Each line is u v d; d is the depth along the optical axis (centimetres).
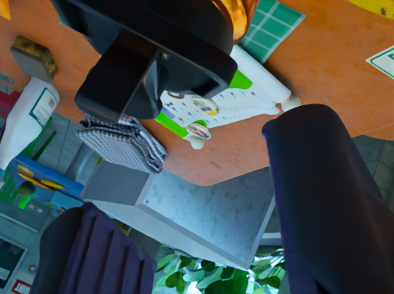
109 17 15.2
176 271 469.6
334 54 54.5
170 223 147.4
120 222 807.0
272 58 60.5
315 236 6.4
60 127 472.0
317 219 6.5
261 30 56.0
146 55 16.4
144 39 15.5
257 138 85.5
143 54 16.4
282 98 63.4
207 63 15.7
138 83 15.7
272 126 8.4
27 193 291.1
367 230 6.2
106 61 15.6
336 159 7.3
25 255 754.2
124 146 103.9
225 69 16.1
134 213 153.7
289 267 6.4
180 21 18.8
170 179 147.9
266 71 61.2
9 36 92.0
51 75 94.9
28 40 89.0
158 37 15.4
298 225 6.7
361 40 50.4
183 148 108.7
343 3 46.7
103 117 14.9
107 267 9.8
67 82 101.7
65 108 119.9
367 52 51.7
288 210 7.0
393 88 55.5
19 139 103.6
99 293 9.3
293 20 51.9
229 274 322.1
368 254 5.9
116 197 153.3
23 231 759.9
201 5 19.3
